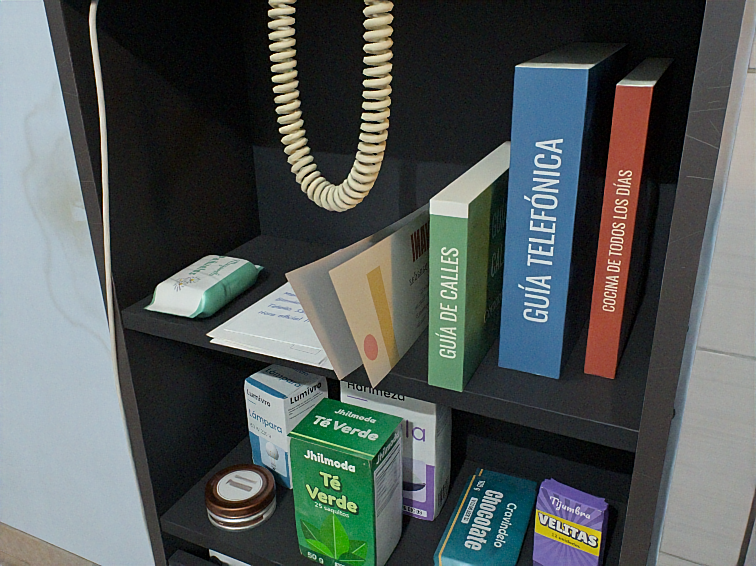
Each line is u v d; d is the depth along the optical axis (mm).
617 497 668
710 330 576
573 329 486
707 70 323
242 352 530
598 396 443
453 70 584
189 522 656
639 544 435
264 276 636
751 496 614
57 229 897
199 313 548
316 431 568
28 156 869
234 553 631
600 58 424
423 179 634
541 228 429
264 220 733
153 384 626
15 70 823
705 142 334
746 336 565
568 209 417
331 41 624
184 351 658
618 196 416
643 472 415
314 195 413
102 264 561
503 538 613
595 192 478
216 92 641
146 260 593
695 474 630
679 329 374
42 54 795
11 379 1077
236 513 634
